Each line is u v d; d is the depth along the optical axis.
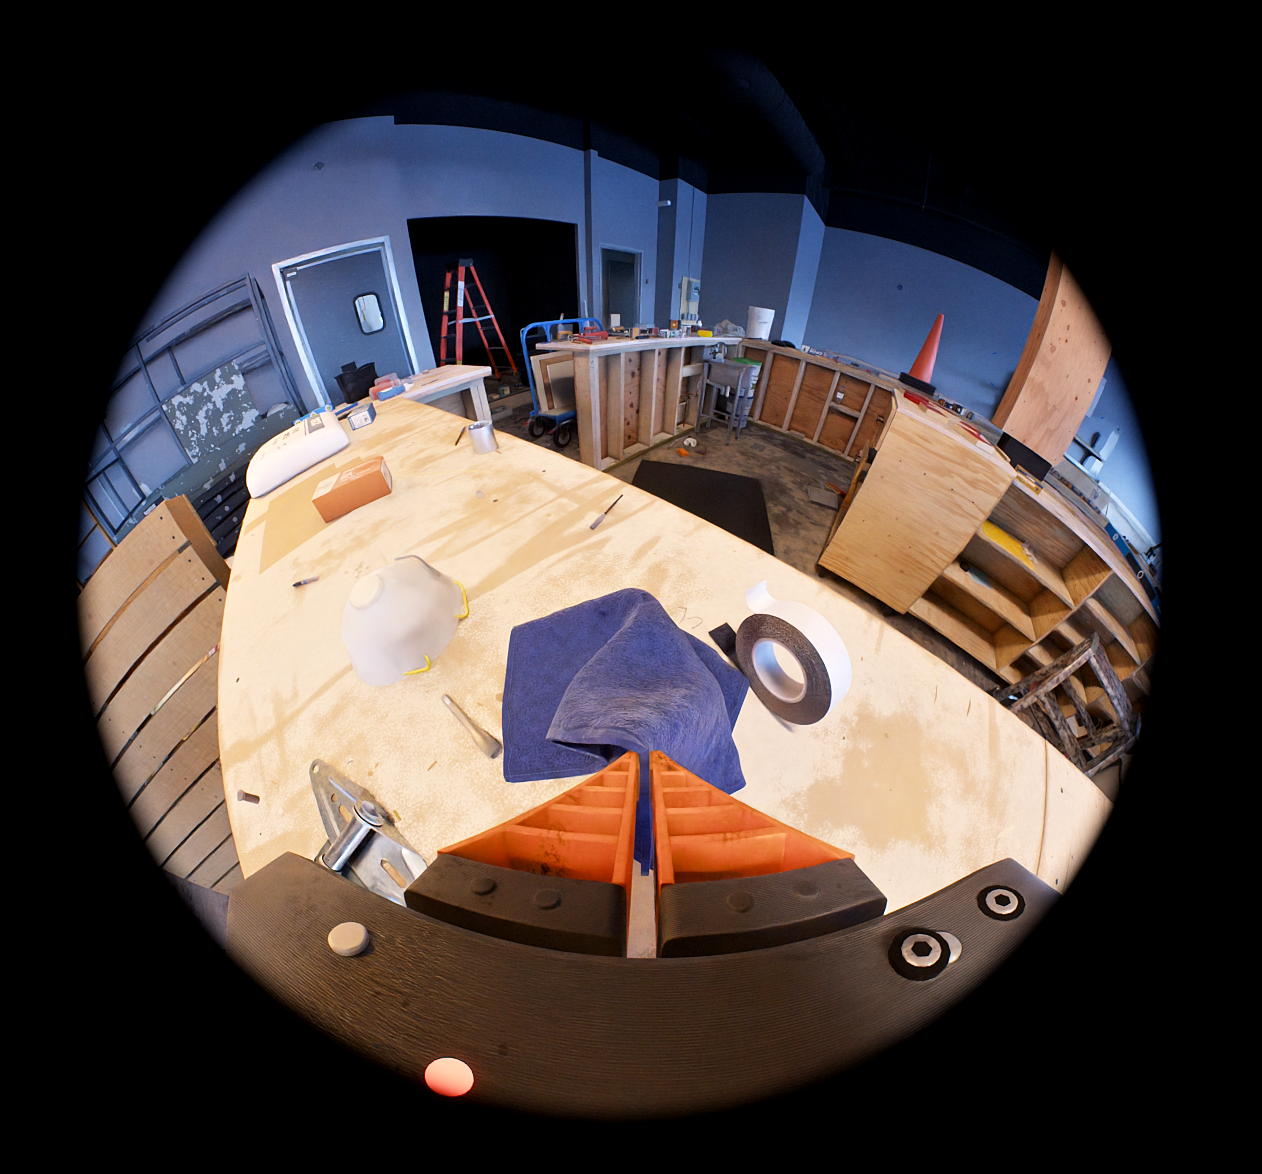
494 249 3.237
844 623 0.262
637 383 2.215
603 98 1.255
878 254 2.762
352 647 0.202
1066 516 0.526
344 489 0.371
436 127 0.853
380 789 0.161
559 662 0.231
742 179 2.422
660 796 0.078
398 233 1.379
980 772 0.144
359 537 0.352
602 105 1.338
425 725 0.198
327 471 0.525
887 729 0.189
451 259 2.934
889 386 1.983
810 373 2.550
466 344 3.980
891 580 1.245
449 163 1.218
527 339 3.174
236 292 0.738
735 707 0.207
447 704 0.203
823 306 4.054
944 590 1.280
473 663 0.237
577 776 0.180
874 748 0.181
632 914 0.124
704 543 0.338
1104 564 0.399
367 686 0.214
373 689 0.213
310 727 0.181
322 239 0.989
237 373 0.845
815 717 0.164
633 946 0.110
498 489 0.417
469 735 0.197
